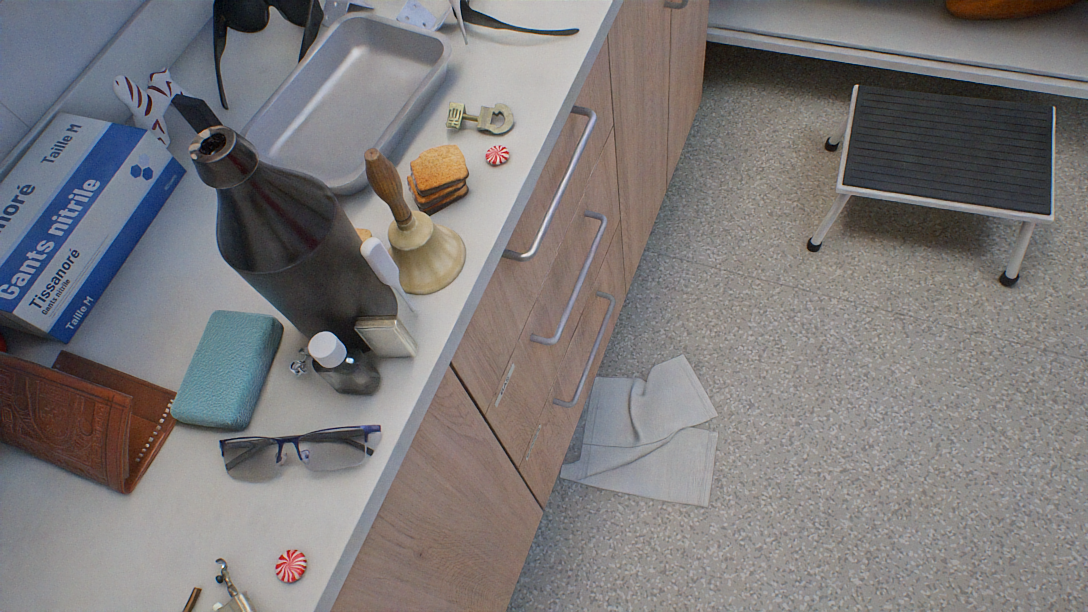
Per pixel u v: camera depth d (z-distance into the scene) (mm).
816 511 1398
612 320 1489
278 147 795
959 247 1627
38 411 624
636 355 1603
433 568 859
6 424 644
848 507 1394
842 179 1490
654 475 1469
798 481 1429
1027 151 1455
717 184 1796
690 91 1619
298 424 636
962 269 1600
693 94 1667
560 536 1438
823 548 1365
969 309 1554
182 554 594
